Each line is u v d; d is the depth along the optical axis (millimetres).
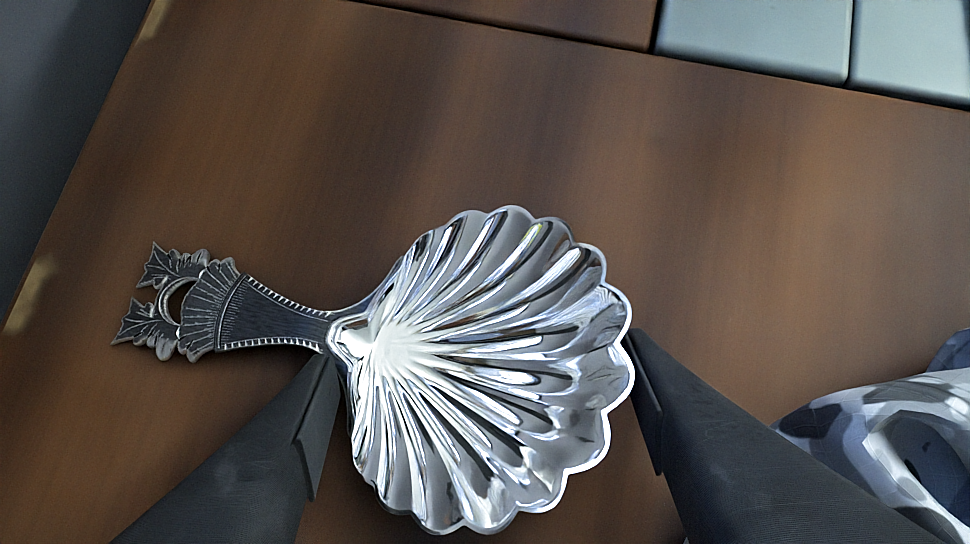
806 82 196
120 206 186
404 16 204
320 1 206
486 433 161
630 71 197
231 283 173
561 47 200
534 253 167
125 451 165
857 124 190
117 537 109
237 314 170
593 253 155
